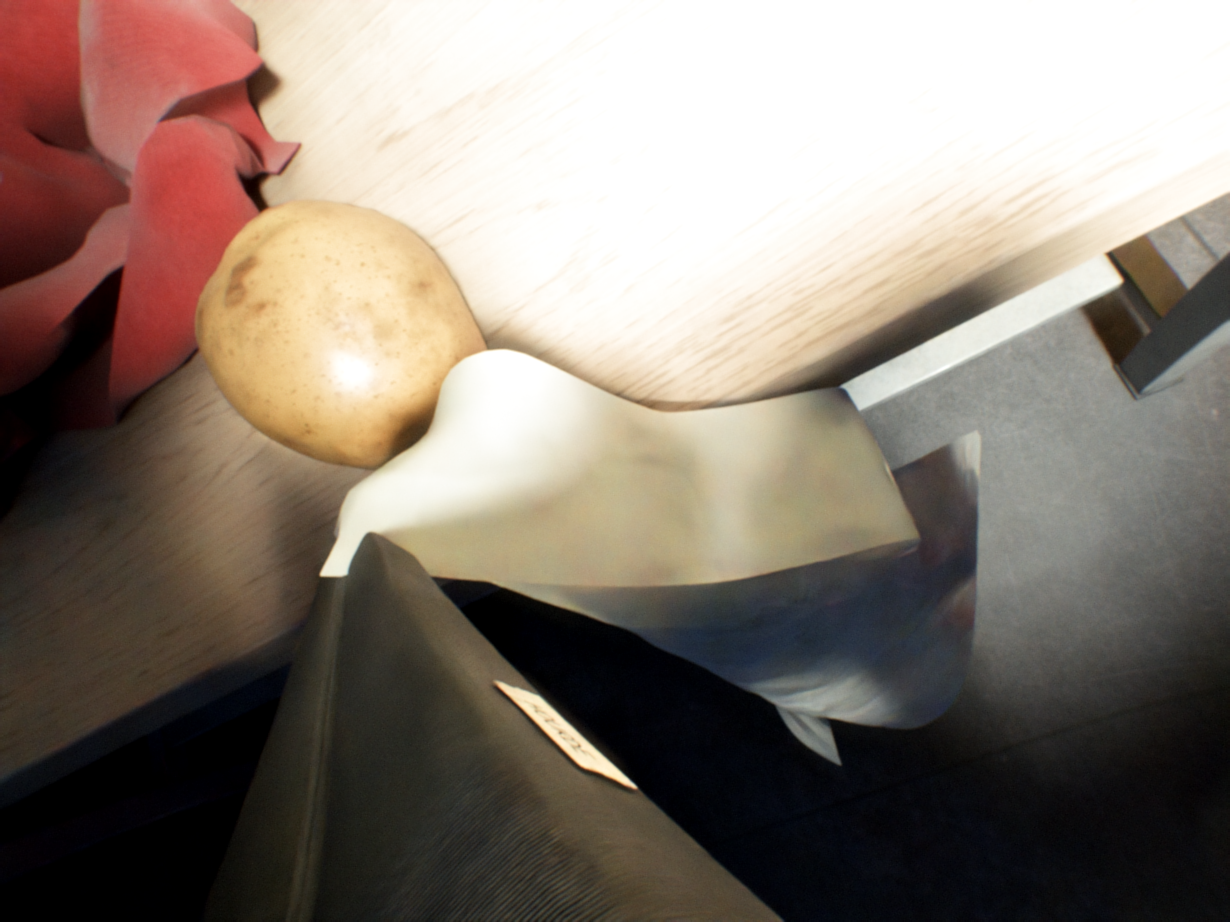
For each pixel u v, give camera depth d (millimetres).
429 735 64
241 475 277
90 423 314
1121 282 788
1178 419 899
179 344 278
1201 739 850
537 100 249
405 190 266
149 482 297
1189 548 876
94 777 1289
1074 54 185
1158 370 821
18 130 281
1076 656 903
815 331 200
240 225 257
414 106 271
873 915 946
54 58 282
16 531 325
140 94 255
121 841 1359
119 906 1452
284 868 73
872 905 948
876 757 973
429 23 274
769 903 997
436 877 52
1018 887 892
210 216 251
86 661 295
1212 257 914
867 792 971
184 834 1424
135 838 1402
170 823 1442
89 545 305
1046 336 969
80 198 287
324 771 79
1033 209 183
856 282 197
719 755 1053
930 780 944
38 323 265
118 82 257
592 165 236
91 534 306
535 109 249
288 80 301
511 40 257
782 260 207
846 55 208
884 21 205
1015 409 971
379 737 71
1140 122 177
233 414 284
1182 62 176
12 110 277
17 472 331
